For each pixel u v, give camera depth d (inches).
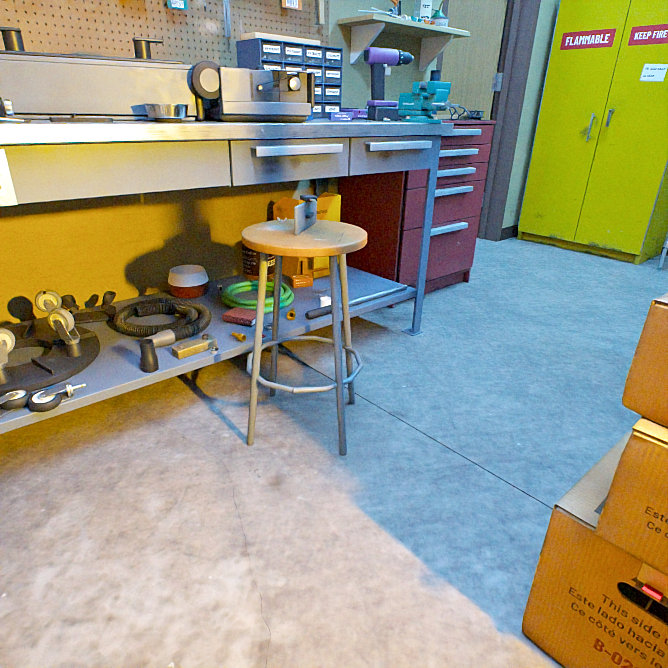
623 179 127.91
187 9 69.06
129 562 42.87
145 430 60.21
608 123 125.66
